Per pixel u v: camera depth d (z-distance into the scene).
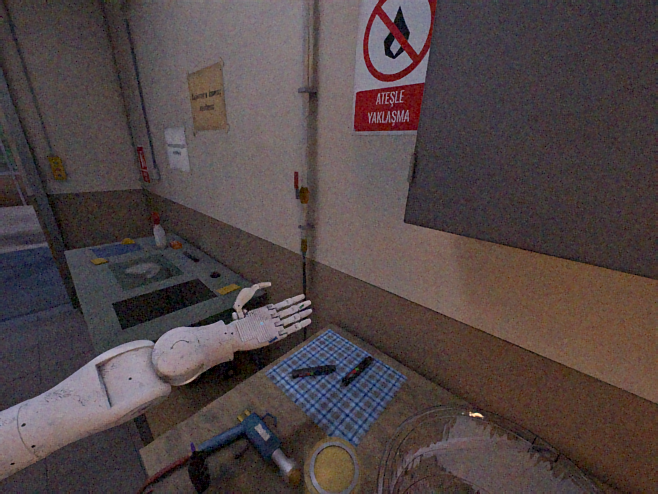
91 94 2.096
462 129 0.370
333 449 0.480
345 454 0.473
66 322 2.220
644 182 0.268
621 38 0.254
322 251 0.994
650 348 0.459
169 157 1.840
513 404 0.652
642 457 0.504
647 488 0.510
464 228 0.404
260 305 1.468
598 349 0.510
